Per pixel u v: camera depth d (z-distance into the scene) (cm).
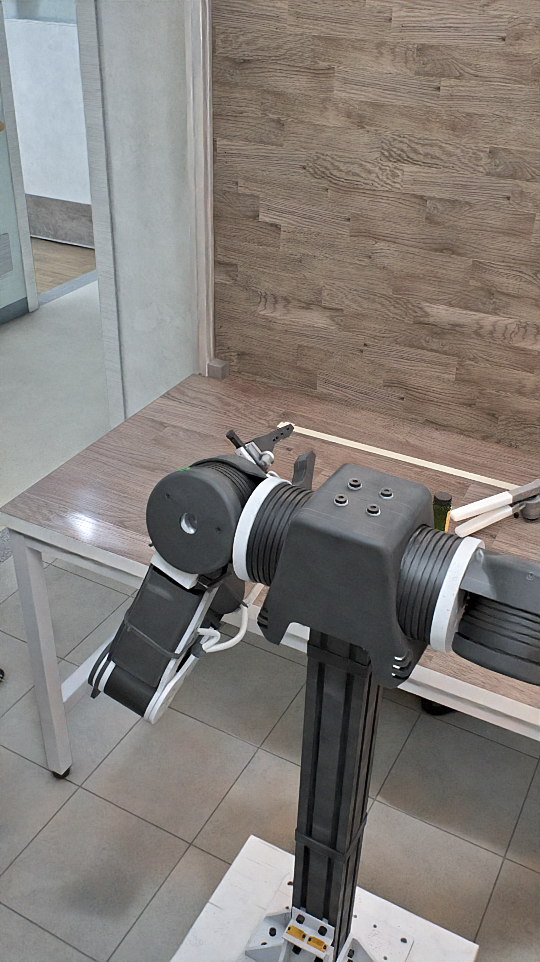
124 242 270.5
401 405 193.7
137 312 280.9
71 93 478.7
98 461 176.4
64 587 257.4
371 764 95.7
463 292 174.8
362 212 176.9
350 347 192.8
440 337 181.7
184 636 88.1
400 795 198.6
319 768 91.4
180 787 198.8
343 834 94.7
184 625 86.4
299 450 182.3
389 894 178.0
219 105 180.4
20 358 390.7
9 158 397.3
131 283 276.6
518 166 158.8
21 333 414.3
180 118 240.4
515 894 178.7
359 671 81.5
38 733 210.8
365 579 72.8
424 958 118.9
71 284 472.0
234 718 216.6
